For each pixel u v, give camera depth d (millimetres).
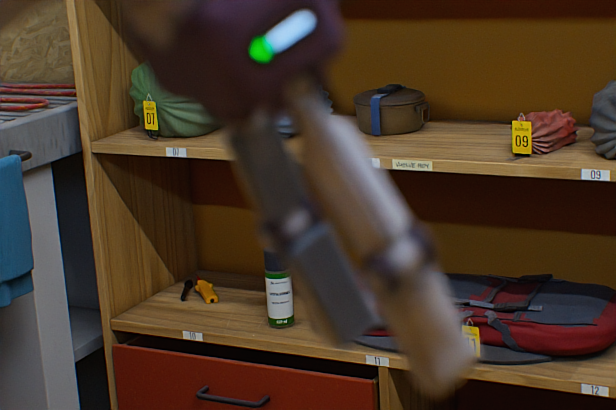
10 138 2287
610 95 1974
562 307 2152
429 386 307
